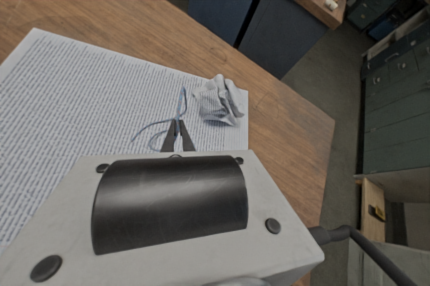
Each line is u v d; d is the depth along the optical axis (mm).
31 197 229
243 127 393
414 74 1717
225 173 59
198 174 56
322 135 474
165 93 359
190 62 417
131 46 378
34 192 231
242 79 455
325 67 2329
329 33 2810
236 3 1224
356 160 1786
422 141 1304
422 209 1481
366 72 2453
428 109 1402
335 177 1591
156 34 416
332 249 1290
